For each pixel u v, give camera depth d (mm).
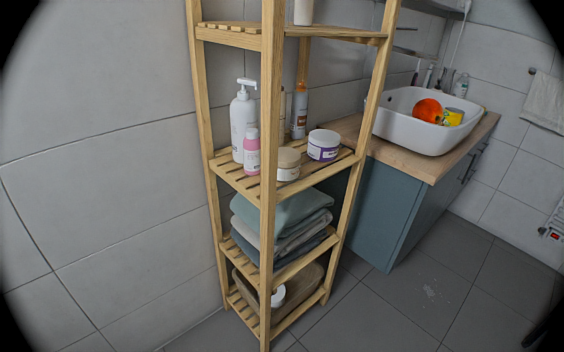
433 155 841
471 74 1458
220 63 654
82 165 537
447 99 1111
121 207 644
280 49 397
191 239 860
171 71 582
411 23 1183
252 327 988
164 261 822
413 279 1351
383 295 1267
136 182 644
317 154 721
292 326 1120
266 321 834
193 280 960
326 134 735
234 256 852
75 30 420
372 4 936
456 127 763
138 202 671
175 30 545
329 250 1494
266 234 604
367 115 699
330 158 727
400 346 1056
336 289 1286
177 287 917
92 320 720
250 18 649
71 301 648
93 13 427
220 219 862
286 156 624
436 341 1071
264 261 663
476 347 1038
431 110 972
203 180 786
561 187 1266
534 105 1208
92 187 572
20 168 450
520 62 1240
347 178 1026
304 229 806
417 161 832
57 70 429
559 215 1310
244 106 613
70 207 554
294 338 1076
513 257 1488
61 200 534
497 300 1237
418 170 789
